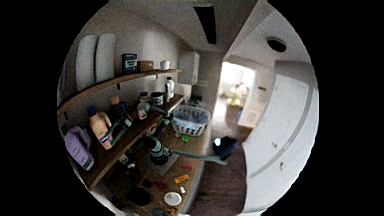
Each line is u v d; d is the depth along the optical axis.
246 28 0.278
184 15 0.503
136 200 0.189
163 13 0.433
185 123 0.905
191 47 1.953
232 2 0.157
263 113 1.374
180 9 0.386
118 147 0.324
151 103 0.805
